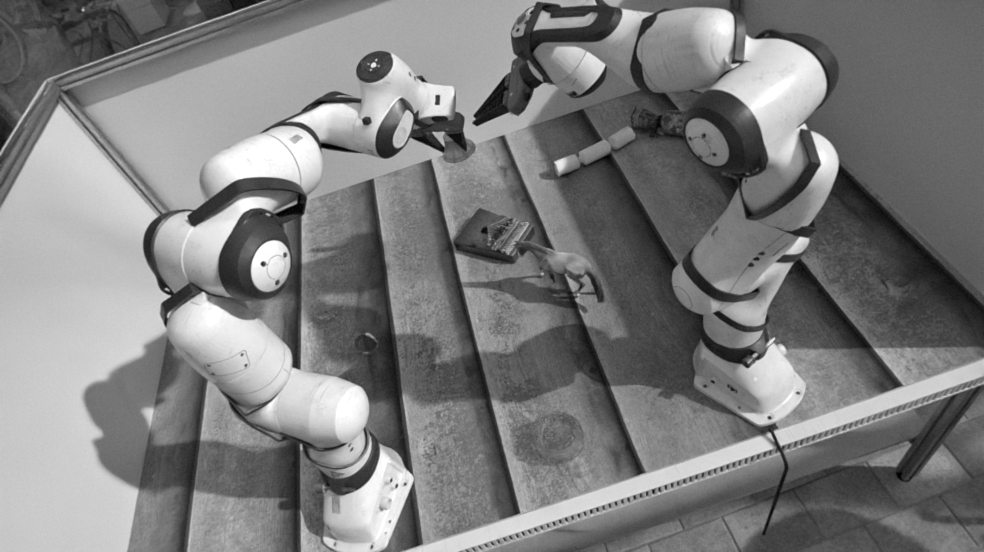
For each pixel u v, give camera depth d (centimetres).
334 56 164.2
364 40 162.9
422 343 146.5
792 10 154.6
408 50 167.7
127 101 159.7
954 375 112.6
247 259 74.2
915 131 125.7
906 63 121.8
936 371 113.6
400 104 105.3
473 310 149.7
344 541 117.2
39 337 122.8
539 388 131.2
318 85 169.0
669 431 118.2
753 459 113.9
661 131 175.3
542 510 114.0
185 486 134.8
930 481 164.8
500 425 127.4
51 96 147.3
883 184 141.6
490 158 188.4
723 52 74.0
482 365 138.4
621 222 157.9
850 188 148.0
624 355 131.7
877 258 133.1
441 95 115.0
